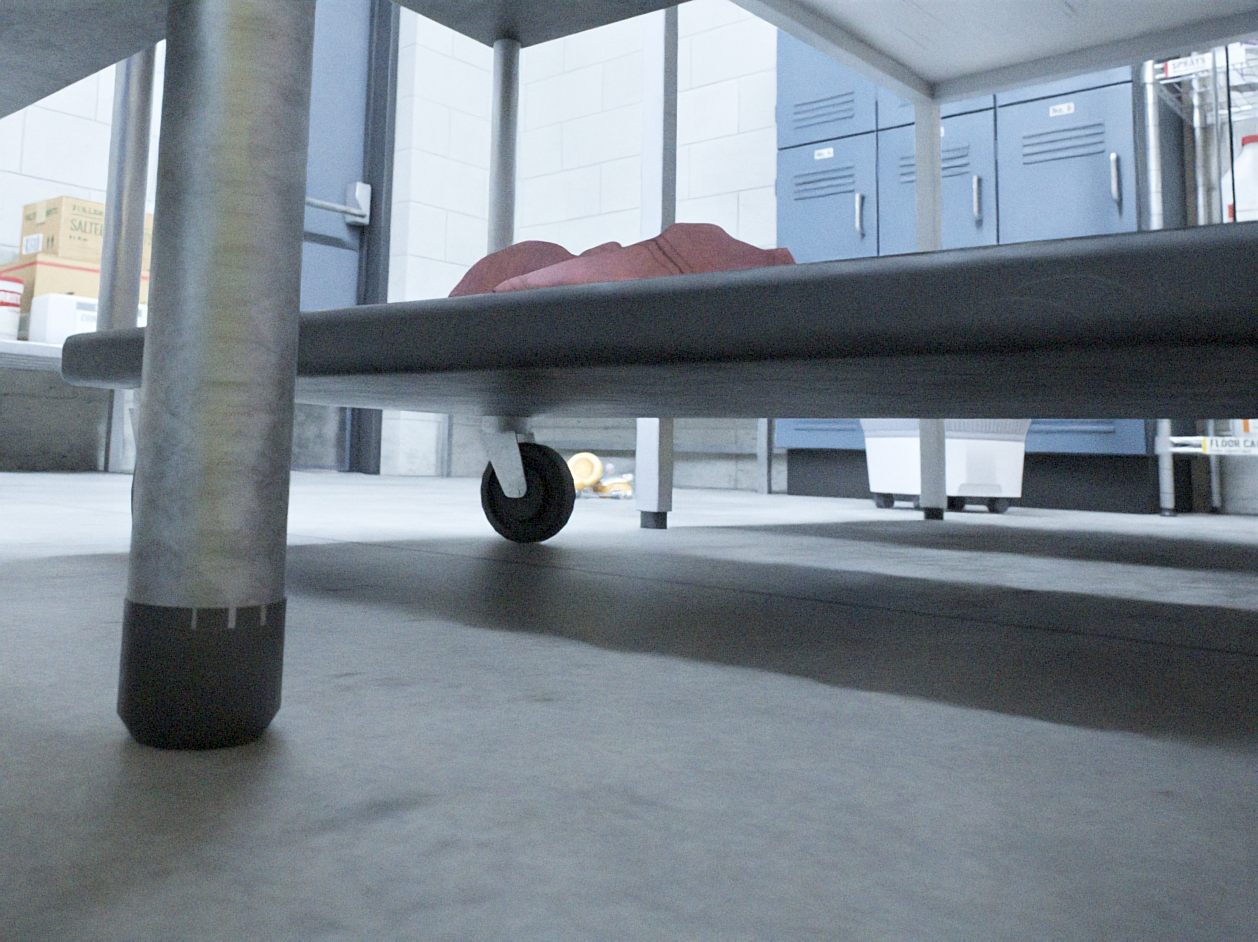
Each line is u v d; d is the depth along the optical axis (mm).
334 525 1131
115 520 1093
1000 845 221
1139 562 1002
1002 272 348
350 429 4081
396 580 653
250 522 278
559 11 1004
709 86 3897
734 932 175
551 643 447
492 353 486
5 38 372
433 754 274
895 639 489
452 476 4142
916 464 2111
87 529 964
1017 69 1753
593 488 2294
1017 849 219
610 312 446
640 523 1270
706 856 209
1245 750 307
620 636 471
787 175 3105
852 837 223
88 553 751
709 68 3906
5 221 3006
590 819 228
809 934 175
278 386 287
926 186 1841
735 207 3766
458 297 511
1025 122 2657
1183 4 1516
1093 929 181
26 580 592
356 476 3650
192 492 274
